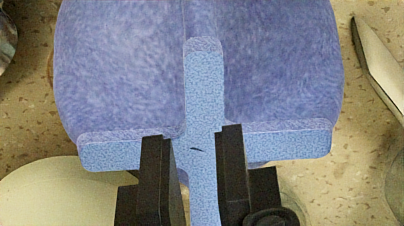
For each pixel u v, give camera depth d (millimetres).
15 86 438
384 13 426
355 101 453
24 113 447
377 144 469
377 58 407
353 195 488
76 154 463
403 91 417
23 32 422
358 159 474
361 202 491
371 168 478
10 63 431
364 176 481
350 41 433
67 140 458
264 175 271
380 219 499
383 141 469
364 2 422
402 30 431
